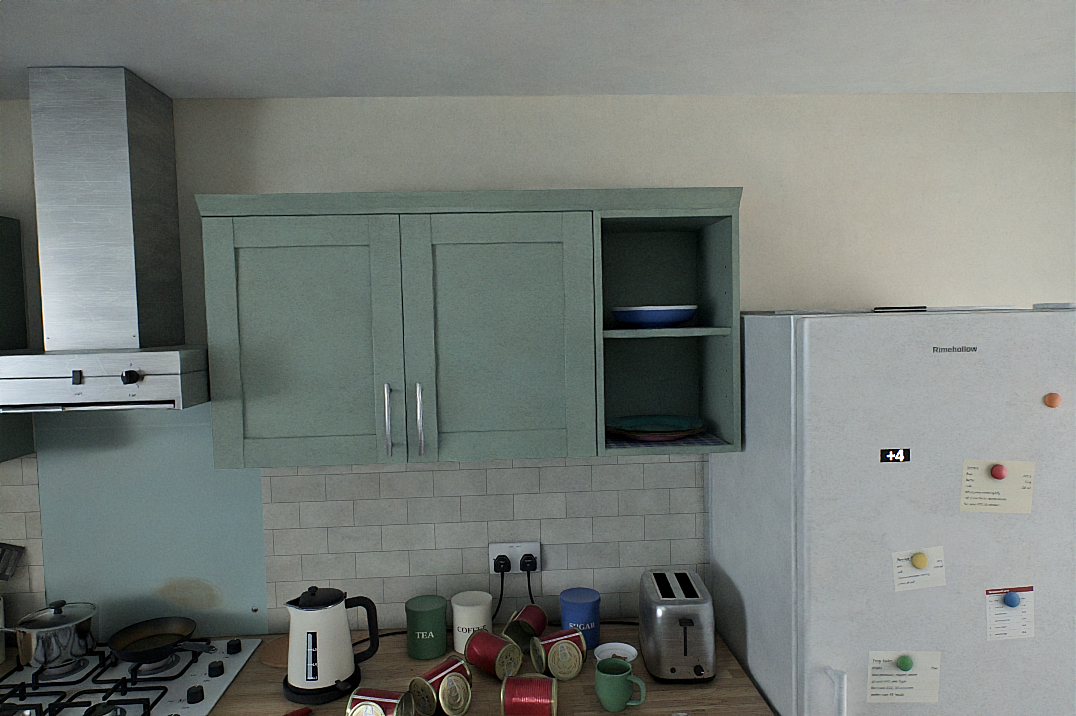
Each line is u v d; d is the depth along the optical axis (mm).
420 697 1580
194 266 1944
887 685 1422
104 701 1656
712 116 1999
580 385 1686
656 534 2048
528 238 1660
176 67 1686
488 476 2012
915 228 2049
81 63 1646
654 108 1989
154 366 1493
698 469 2044
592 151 1986
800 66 1782
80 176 1674
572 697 1637
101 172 1676
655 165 1998
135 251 1697
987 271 2068
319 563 1999
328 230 1634
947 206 2051
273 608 1999
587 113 1980
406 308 1654
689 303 1993
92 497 1956
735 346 1701
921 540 1410
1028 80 1936
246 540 1985
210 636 1994
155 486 1963
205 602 1988
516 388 1686
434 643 1839
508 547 2016
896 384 1389
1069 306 1410
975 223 2058
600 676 1572
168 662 1840
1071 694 1445
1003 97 2042
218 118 1926
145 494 1963
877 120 2026
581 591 1933
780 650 1542
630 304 1984
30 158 1905
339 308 1653
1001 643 1431
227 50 1588
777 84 1920
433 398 1669
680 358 2000
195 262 1944
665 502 2044
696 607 1679
